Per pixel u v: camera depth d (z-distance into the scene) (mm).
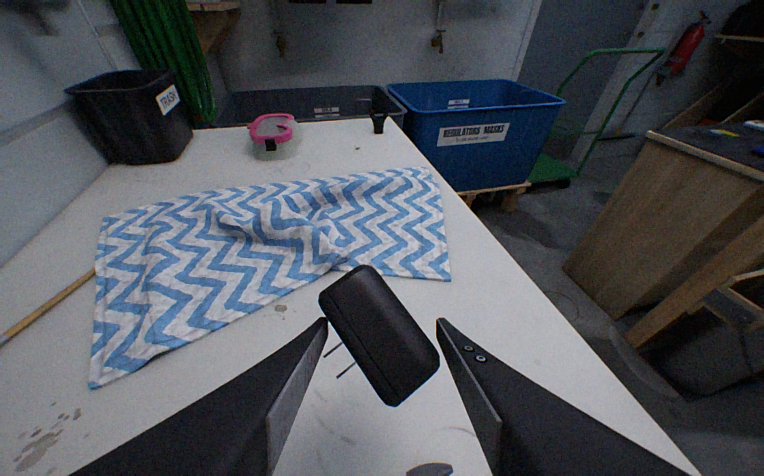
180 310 315
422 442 228
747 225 995
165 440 60
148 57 739
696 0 1905
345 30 1595
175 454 56
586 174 2480
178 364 274
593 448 58
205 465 54
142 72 633
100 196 503
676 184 1032
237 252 389
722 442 973
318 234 375
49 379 262
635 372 1155
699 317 1360
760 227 827
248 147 675
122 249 392
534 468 54
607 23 1990
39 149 452
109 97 504
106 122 529
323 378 266
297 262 375
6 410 243
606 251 1326
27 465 214
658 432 235
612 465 53
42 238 415
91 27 614
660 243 1108
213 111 1002
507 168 1736
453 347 108
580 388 261
